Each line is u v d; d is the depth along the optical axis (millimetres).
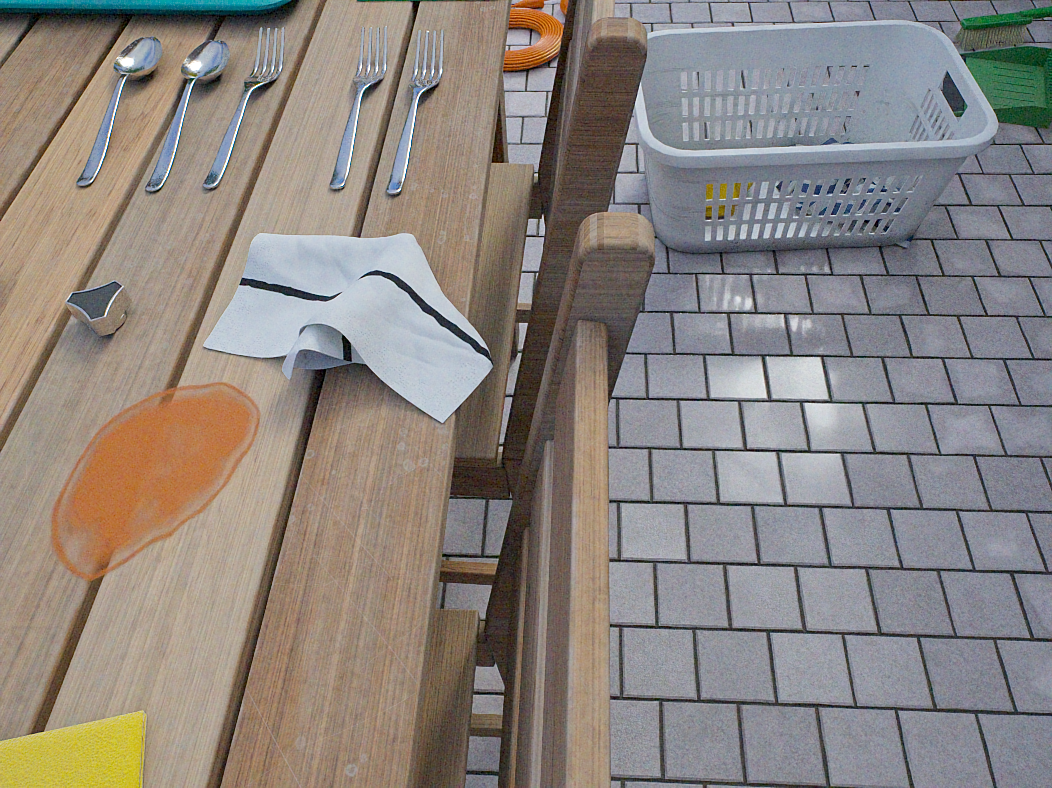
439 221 617
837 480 1341
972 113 1512
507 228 1049
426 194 637
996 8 2183
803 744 1101
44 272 599
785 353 1504
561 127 863
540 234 1716
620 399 1459
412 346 526
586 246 394
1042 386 1440
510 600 676
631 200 1770
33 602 444
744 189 1516
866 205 1558
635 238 392
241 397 524
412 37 774
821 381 1462
